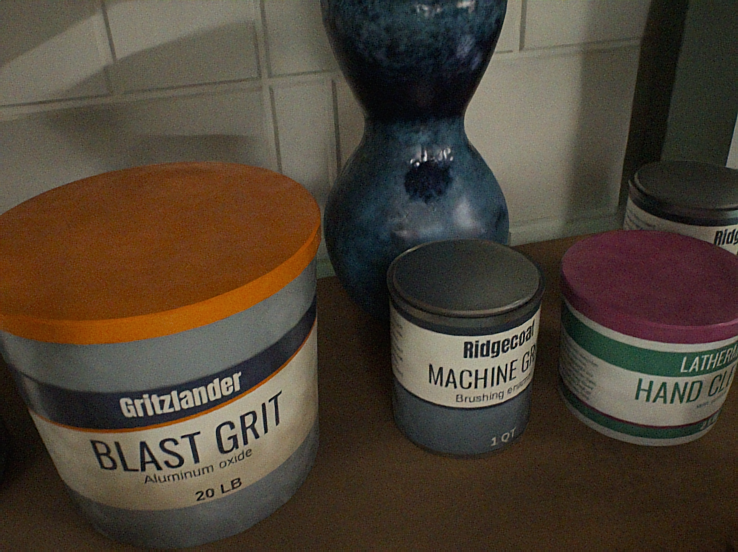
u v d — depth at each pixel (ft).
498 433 1.625
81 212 1.485
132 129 2.235
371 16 1.546
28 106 2.136
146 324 1.133
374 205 1.796
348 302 2.262
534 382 1.885
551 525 1.483
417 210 1.767
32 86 2.100
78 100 2.164
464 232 1.793
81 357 1.173
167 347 1.179
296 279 1.324
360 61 1.636
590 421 1.715
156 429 1.269
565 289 1.641
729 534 1.443
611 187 2.812
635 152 2.760
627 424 1.647
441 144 1.777
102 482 1.364
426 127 1.741
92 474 1.359
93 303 1.166
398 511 1.532
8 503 1.594
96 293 1.198
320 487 1.600
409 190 1.768
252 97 2.281
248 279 1.212
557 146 2.658
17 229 1.424
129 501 1.381
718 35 2.338
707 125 2.504
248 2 2.138
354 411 1.816
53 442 1.363
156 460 1.312
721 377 1.576
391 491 1.582
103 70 2.129
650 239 1.792
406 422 1.688
